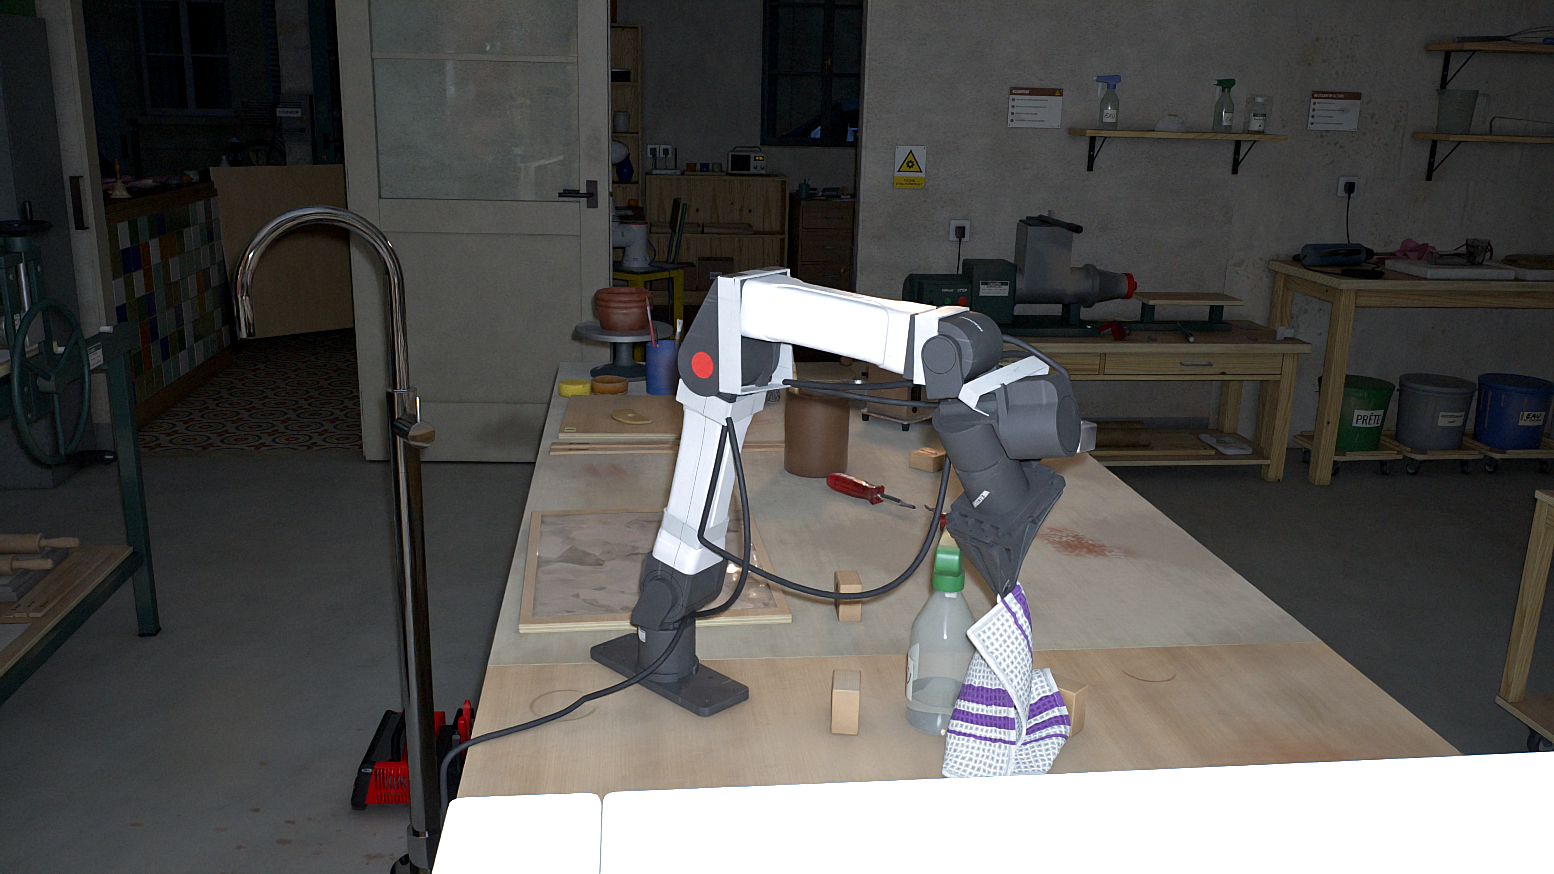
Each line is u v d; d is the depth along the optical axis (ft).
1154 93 15.968
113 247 16.091
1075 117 15.932
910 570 3.912
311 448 16.273
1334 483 15.904
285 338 23.107
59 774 8.541
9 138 13.424
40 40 14.135
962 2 15.403
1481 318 17.330
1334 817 0.670
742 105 27.527
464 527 13.543
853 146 28.431
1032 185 16.101
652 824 0.649
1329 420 15.585
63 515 13.568
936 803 0.675
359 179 14.826
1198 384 17.097
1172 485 15.658
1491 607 12.056
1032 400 3.501
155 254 17.541
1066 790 0.691
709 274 27.659
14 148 13.528
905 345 3.628
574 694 4.425
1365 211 16.724
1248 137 15.583
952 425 3.615
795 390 6.900
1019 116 15.833
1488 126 16.608
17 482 14.369
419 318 15.332
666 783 3.873
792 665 4.693
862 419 8.207
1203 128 16.165
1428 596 12.296
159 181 19.319
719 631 4.964
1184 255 16.592
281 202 21.432
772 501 6.550
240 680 9.960
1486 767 0.725
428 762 7.329
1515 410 16.258
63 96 14.489
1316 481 15.787
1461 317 17.289
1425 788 0.701
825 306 3.785
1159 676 4.677
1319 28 16.000
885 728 4.244
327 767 8.734
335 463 15.663
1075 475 7.137
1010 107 15.790
